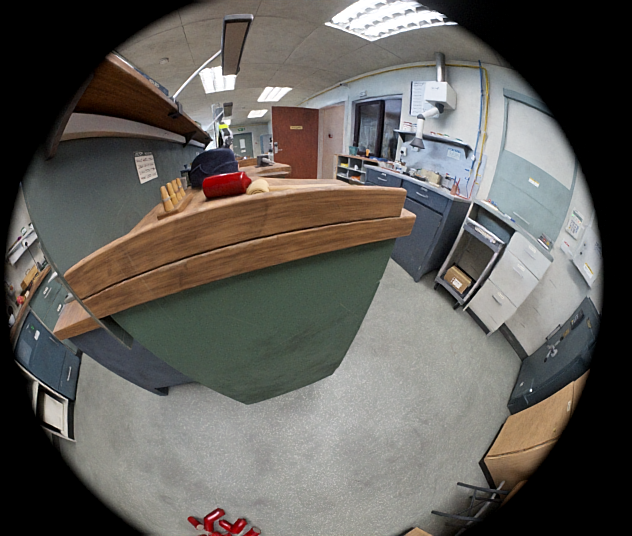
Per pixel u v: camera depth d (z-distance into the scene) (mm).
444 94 567
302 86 1998
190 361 310
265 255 207
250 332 320
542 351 380
